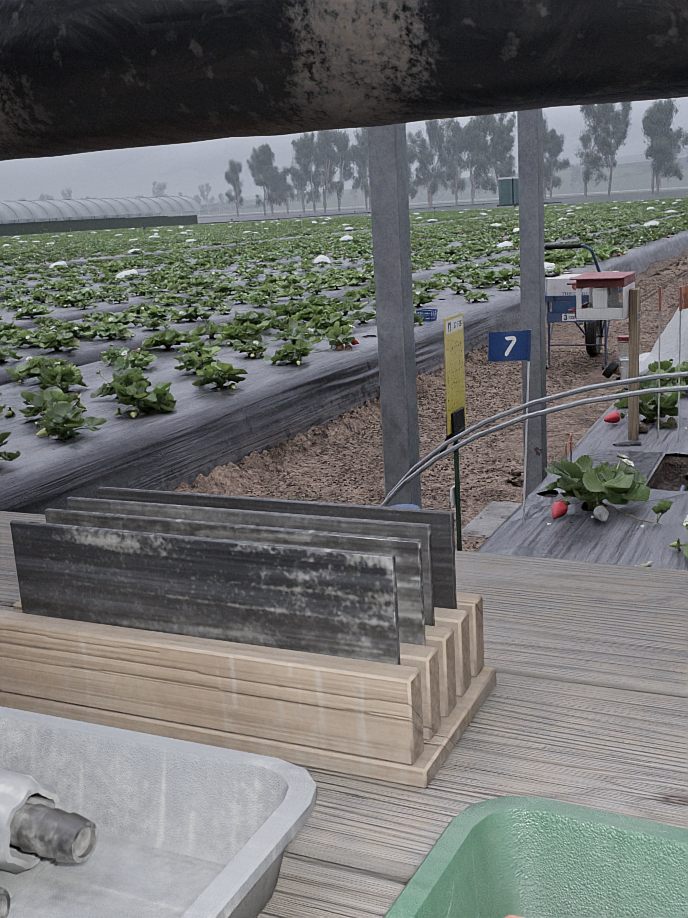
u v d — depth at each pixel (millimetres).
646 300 9608
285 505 457
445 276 9538
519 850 299
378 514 439
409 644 399
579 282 2845
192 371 4804
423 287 8294
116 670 426
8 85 577
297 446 4311
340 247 17752
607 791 368
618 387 5399
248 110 543
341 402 4812
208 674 406
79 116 579
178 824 343
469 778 382
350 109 526
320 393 4660
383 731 379
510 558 613
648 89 476
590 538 2138
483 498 3525
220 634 417
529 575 584
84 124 584
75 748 361
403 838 348
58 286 11278
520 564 602
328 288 9129
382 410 2127
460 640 422
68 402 3835
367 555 380
